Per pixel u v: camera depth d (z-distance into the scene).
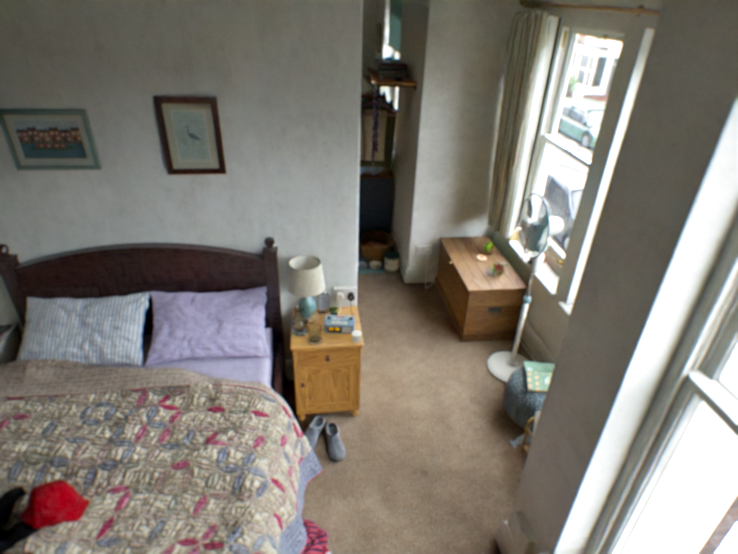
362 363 3.610
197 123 2.466
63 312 2.722
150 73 2.333
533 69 3.302
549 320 3.518
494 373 3.542
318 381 2.956
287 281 3.033
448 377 3.514
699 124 1.130
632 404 1.504
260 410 2.308
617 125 2.669
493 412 3.237
